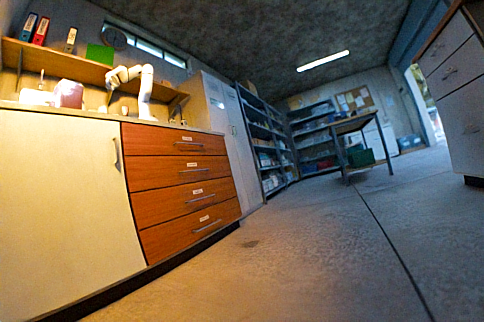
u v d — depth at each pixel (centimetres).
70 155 51.6
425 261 36.0
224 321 41.2
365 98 407.8
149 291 62.2
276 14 198.8
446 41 47.2
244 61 301.4
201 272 78.1
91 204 55.3
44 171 41.6
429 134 281.4
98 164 62.0
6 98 52.7
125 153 75.2
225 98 219.5
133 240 66.9
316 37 258.4
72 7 88.9
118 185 68.4
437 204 64.3
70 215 46.7
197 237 101.5
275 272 65.6
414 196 88.7
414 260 39.3
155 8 146.4
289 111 469.4
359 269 48.8
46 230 37.6
